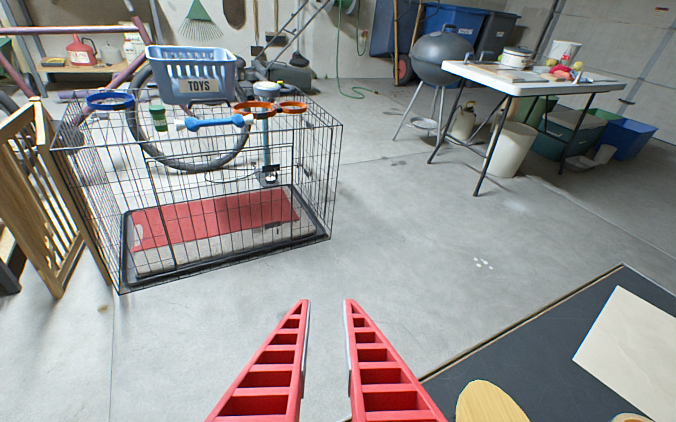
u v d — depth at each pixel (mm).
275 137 2554
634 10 3700
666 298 426
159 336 1103
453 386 295
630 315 393
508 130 2482
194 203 1633
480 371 311
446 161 2561
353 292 1360
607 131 3036
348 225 1733
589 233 1947
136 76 1612
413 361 1136
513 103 3304
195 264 1303
